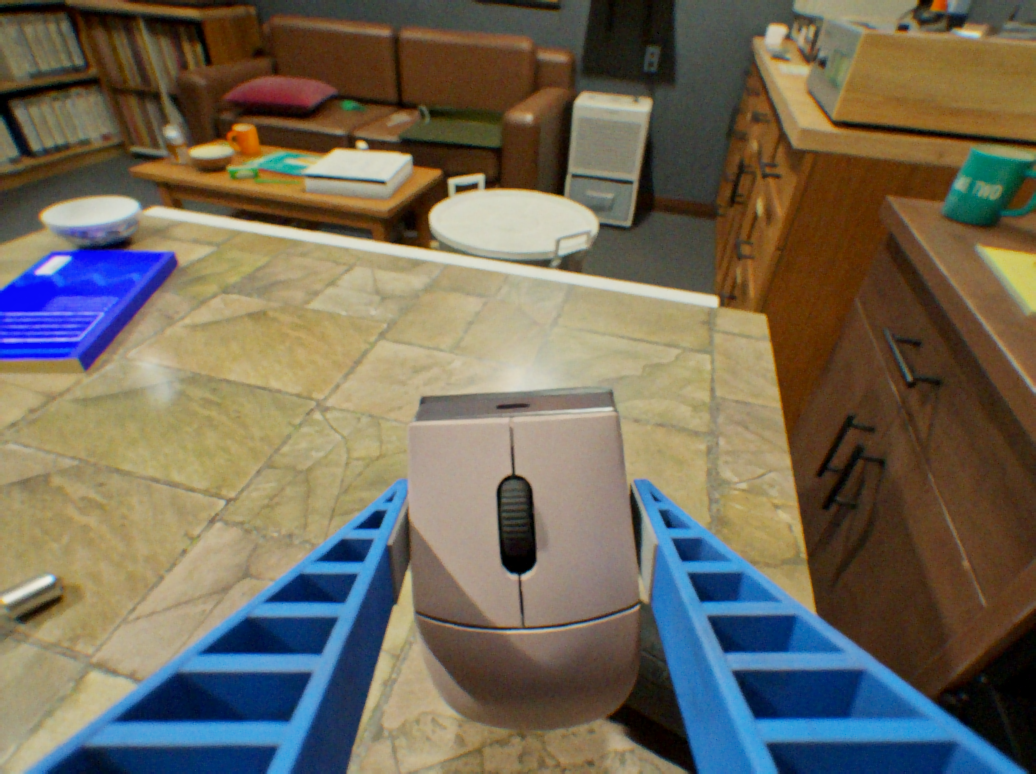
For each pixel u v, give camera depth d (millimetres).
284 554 331
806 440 1141
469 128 2545
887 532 737
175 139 1975
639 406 463
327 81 2858
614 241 2760
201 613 299
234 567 322
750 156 1917
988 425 580
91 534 335
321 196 1853
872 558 762
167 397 439
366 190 1849
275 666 94
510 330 547
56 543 328
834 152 1043
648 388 483
